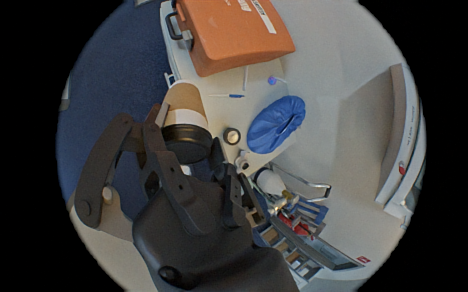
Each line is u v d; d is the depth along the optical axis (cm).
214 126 39.4
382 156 19.9
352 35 10.7
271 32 22.7
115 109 62.2
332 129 40.3
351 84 23.5
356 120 28.0
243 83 39.2
